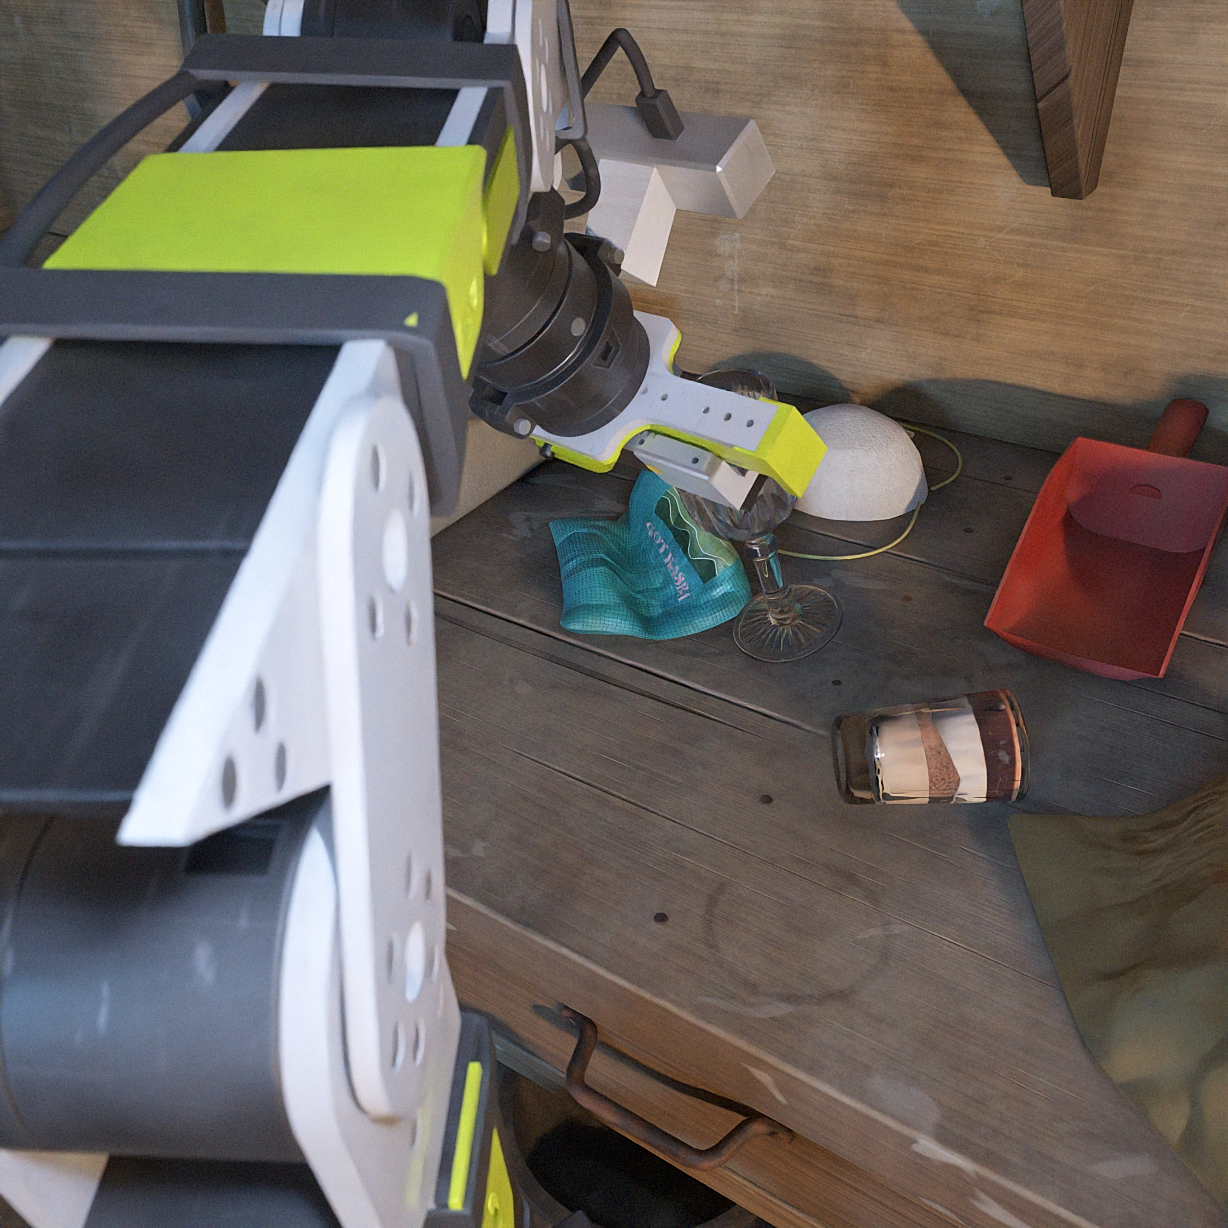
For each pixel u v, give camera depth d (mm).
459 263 204
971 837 554
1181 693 638
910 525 791
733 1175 621
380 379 172
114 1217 192
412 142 243
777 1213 614
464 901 535
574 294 393
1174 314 781
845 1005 479
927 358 895
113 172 1341
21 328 174
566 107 380
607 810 578
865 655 677
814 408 959
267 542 138
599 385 413
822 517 810
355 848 151
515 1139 1071
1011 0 742
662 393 428
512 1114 1092
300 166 226
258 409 165
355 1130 164
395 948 167
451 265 198
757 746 614
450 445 189
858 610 715
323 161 227
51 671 124
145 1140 159
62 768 114
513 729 633
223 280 182
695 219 948
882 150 835
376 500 155
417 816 179
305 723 139
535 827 571
